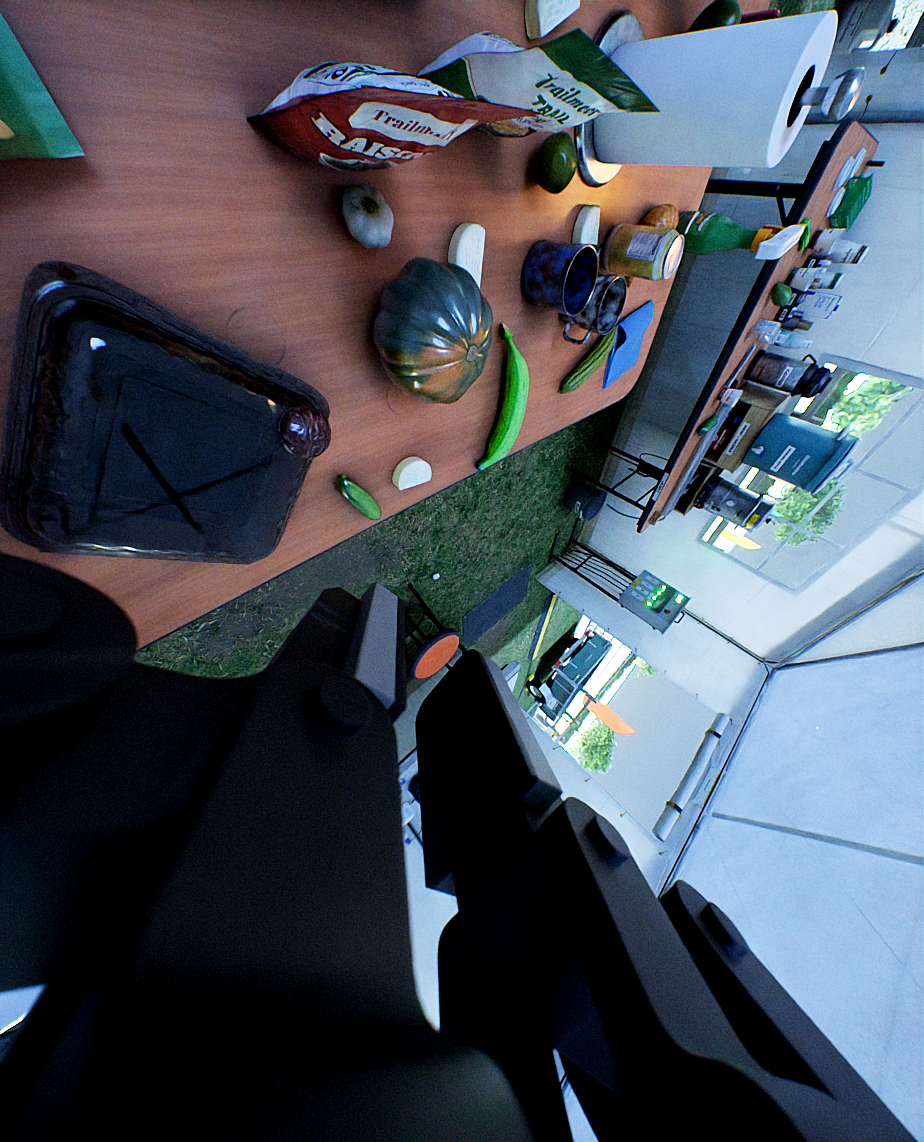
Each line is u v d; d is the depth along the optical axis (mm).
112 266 241
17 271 215
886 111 1303
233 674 1469
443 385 378
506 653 4456
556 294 474
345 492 473
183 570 401
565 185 405
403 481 542
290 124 232
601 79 248
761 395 1894
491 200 404
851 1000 1169
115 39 193
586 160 447
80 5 180
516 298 515
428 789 57
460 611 2737
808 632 2570
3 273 211
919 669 2039
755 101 325
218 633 1306
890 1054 1022
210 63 220
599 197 511
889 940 1224
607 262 580
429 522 1835
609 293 583
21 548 290
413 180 339
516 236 455
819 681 2531
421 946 1780
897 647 2205
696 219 645
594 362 702
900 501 1858
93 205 221
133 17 192
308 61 248
